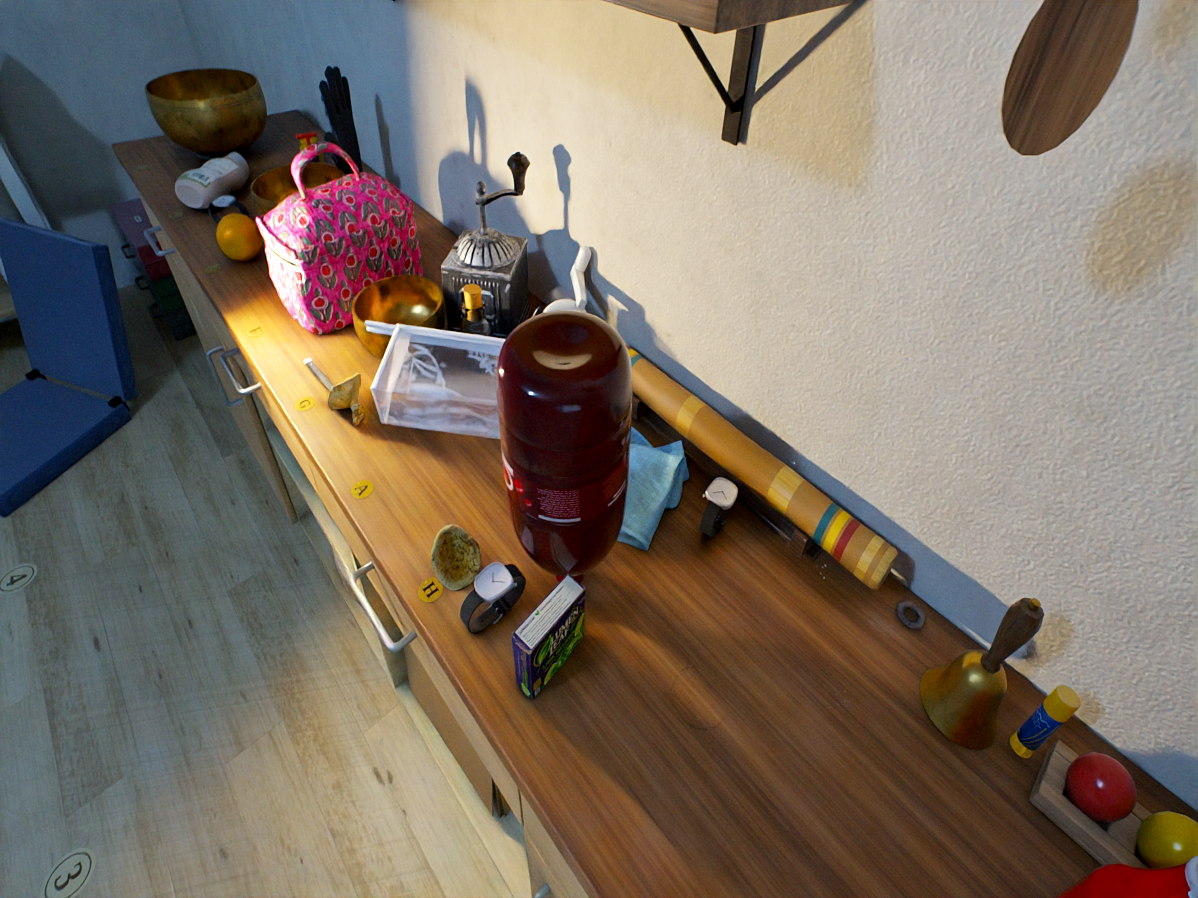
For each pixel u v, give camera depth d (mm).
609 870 503
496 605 663
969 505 621
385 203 998
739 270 739
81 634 1532
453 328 994
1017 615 520
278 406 898
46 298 1978
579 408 484
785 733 588
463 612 621
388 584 782
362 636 1564
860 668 638
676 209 781
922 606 694
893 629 672
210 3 2047
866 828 534
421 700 1273
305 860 1222
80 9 2203
